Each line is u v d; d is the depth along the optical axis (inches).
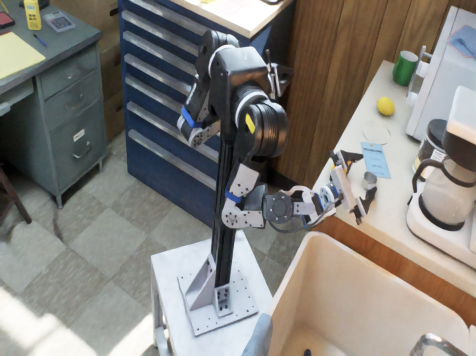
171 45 78.79
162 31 77.19
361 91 84.56
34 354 71.79
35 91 76.60
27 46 76.09
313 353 55.62
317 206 42.04
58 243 87.11
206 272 59.08
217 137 82.52
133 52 84.78
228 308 59.26
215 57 42.17
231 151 46.68
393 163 56.86
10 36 77.49
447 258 46.91
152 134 92.32
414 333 49.22
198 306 58.77
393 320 50.05
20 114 82.86
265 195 43.00
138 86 86.21
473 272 46.09
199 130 50.93
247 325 58.81
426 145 53.19
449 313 45.92
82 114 88.14
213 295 58.91
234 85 40.49
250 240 94.67
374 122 62.73
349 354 55.80
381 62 80.07
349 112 87.85
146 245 89.84
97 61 87.06
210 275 56.35
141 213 95.44
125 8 80.99
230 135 42.53
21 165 91.81
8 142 90.47
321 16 82.39
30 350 72.14
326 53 85.05
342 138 58.99
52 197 94.90
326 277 52.82
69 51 78.38
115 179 101.22
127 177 102.21
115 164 104.57
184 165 89.68
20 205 85.84
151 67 83.24
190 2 71.96
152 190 100.55
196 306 58.56
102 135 96.15
